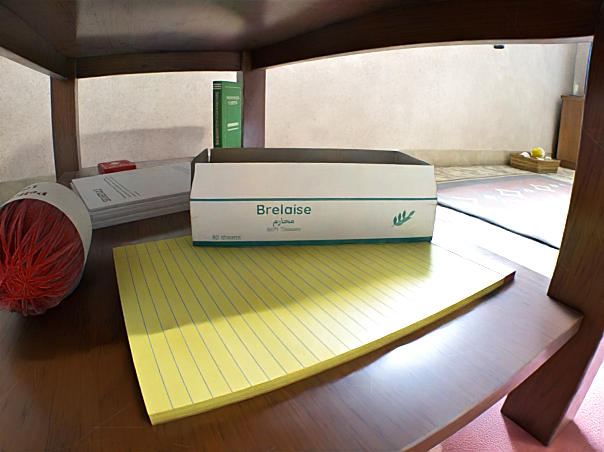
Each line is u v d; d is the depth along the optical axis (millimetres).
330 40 521
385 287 256
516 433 267
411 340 208
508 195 1200
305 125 1340
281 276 270
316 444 135
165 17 427
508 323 219
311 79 1294
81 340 187
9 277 163
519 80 1911
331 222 321
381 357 193
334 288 254
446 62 1579
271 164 303
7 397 136
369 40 441
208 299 234
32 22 348
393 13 391
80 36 459
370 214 324
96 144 1013
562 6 215
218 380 162
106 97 984
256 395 163
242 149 400
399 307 230
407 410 153
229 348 186
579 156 214
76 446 118
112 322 210
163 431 135
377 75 1421
